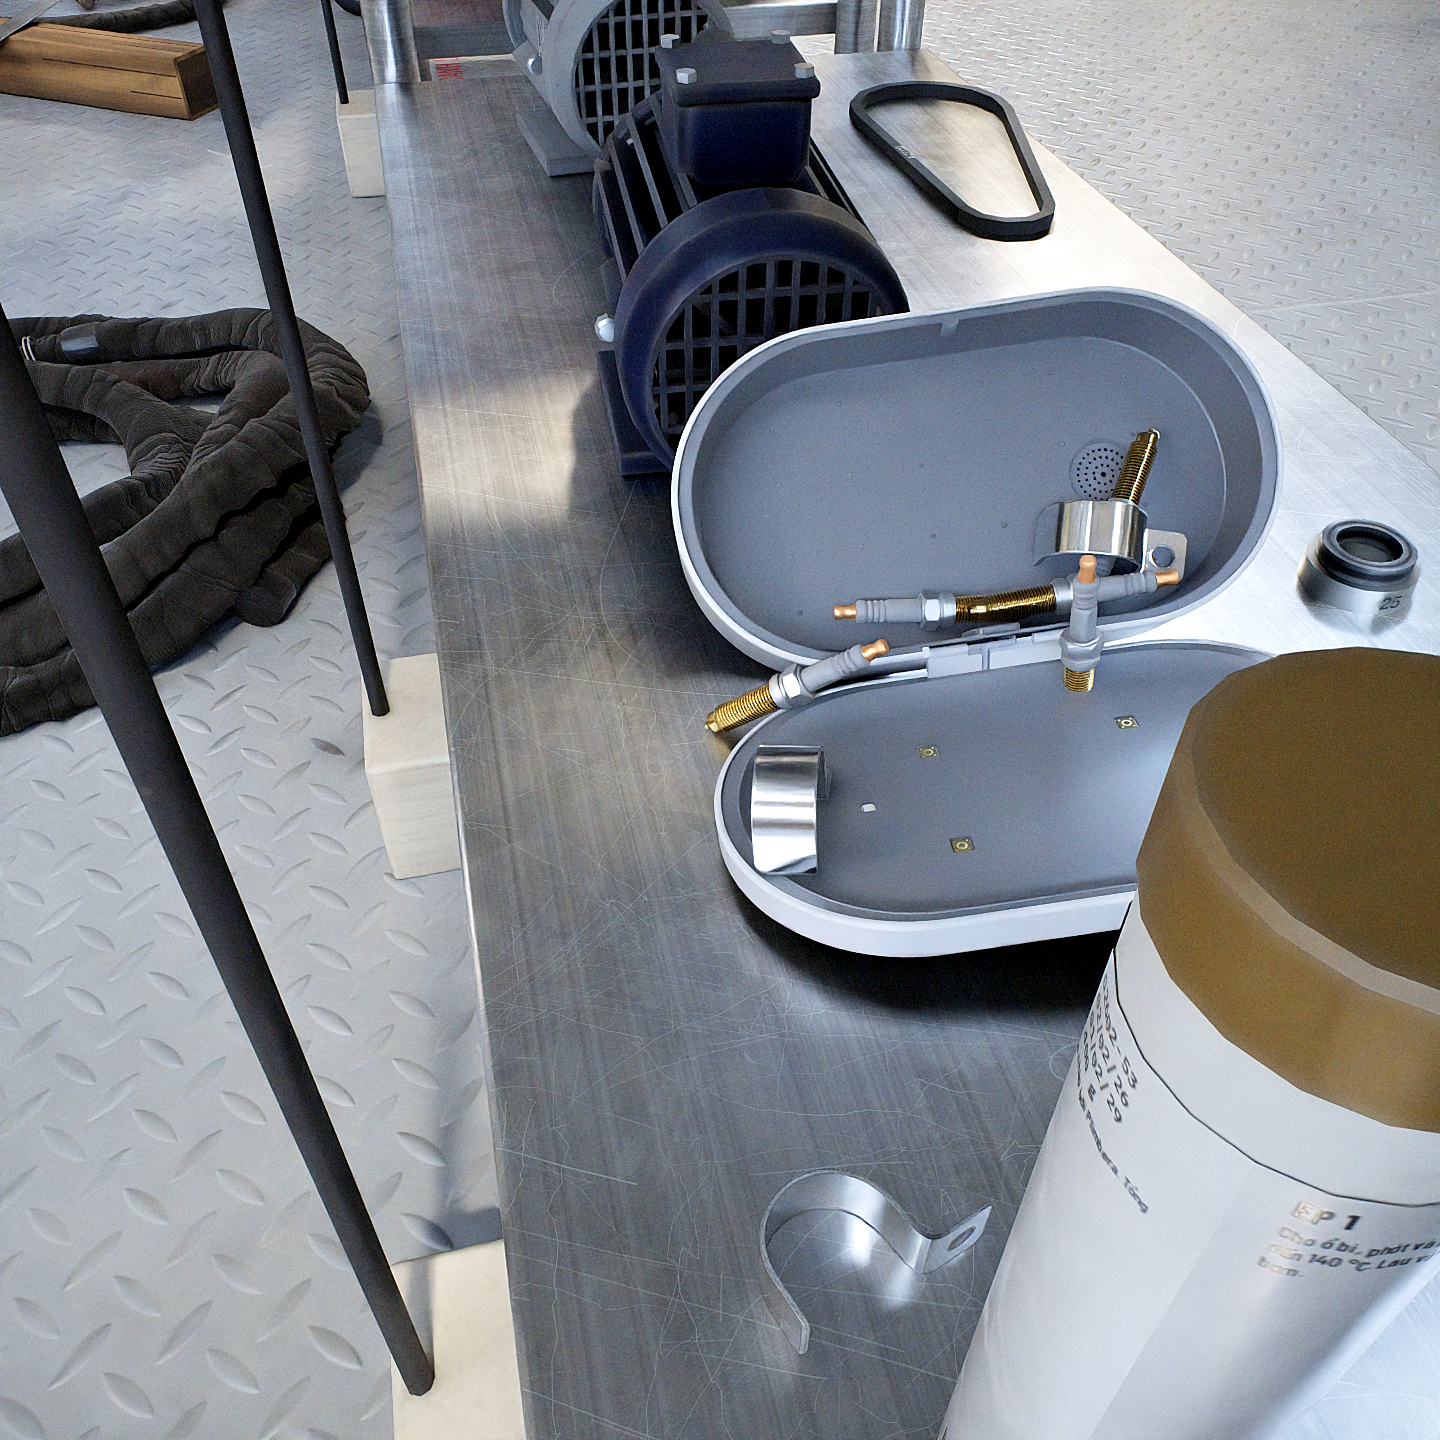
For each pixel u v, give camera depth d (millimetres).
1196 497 495
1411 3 2086
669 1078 373
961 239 822
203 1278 547
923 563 494
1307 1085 127
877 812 426
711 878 428
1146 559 491
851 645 492
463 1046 632
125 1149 591
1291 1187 140
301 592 904
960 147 948
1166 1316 169
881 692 472
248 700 820
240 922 256
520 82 1055
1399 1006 115
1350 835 128
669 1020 387
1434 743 138
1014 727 454
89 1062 625
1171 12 2037
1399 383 1139
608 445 633
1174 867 135
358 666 845
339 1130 599
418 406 660
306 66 1803
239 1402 511
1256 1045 130
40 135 1589
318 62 1817
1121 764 431
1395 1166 132
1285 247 1358
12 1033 636
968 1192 347
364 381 997
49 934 682
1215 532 494
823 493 497
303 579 891
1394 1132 128
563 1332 320
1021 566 494
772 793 387
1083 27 1971
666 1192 347
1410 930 119
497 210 853
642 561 561
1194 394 498
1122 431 497
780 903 391
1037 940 381
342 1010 648
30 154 1540
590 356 702
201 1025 641
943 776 437
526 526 580
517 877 428
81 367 1006
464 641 520
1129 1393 187
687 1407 307
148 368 1080
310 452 566
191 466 896
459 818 448
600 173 629
